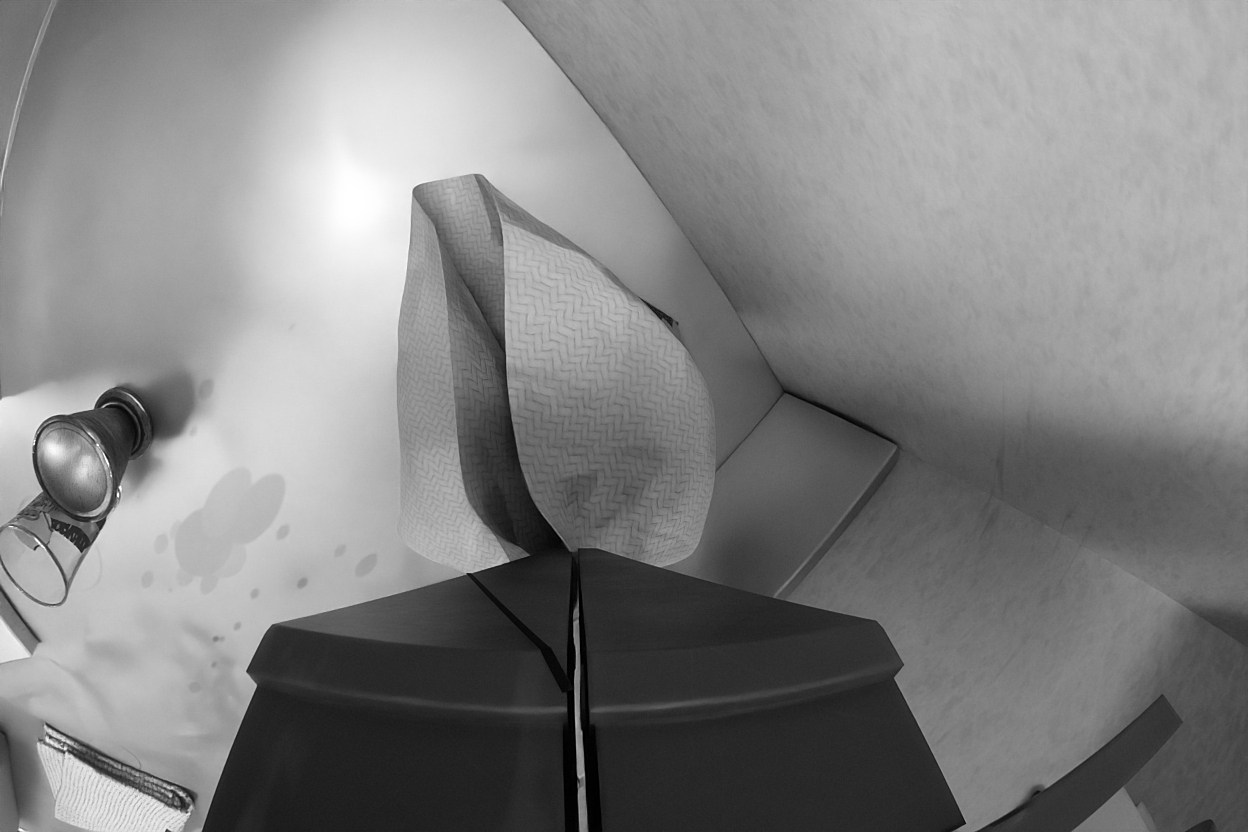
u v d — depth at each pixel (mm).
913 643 190
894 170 114
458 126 172
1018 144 75
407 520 195
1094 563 148
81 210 95
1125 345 83
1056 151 67
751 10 99
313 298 169
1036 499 171
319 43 127
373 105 151
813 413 300
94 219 100
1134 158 51
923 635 189
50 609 118
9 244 73
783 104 125
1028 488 172
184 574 169
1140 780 76
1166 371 74
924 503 231
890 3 70
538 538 147
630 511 145
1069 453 132
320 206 157
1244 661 64
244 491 178
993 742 135
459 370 124
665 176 218
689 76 143
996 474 189
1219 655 76
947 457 219
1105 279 78
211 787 205
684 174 204
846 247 162
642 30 135
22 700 98
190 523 166
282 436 181
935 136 93
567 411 133
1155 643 106
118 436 115
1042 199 80
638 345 148
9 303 81
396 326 192
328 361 182
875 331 191
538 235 139
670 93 158
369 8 130
